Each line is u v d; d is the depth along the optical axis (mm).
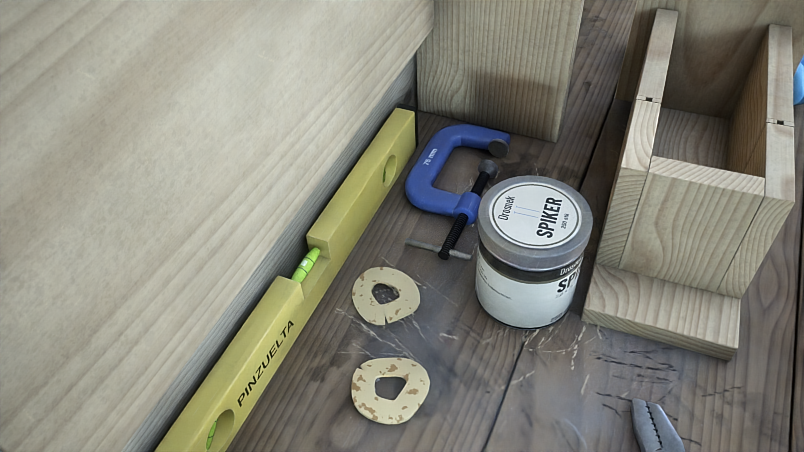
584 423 508
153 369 389
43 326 302
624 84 724
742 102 658
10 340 287
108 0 285
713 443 493
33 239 283
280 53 422
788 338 550
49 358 310
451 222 655
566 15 618
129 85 310
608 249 569
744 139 601
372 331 573
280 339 541
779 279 591
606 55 834
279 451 504
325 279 594
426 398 528
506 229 512
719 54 663
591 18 894
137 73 313
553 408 518
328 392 536
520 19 641
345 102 530
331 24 474
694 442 494
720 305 551
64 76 275
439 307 587
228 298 446
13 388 295
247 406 519
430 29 665
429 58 717
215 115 377
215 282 425
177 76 339
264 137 432
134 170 329
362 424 516
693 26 653
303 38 443
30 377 303
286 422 520
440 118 765
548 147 723
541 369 541
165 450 454
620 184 515
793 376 532
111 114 305
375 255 631
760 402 513
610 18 892
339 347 564
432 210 655
